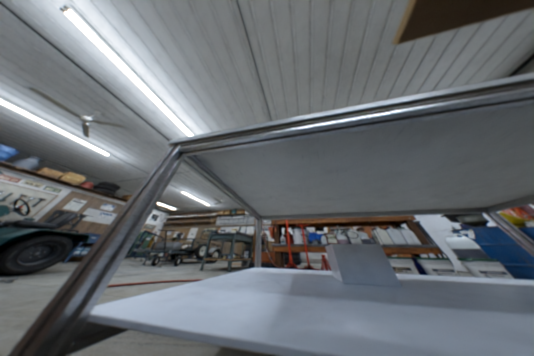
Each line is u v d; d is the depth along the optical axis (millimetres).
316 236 2525
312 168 670
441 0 182
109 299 954
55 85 2606
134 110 3033
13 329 573
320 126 405
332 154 575
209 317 247
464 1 182
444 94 356
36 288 1178
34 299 920
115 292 1118
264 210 1325
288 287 492
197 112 3027
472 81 2401
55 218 2430
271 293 410
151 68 2332
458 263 3652
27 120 3330
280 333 202
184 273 2230
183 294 380
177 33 1953
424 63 2194
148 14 1802
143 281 1557
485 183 765
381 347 176
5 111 3124
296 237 2676
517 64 2168
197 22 1855
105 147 4139
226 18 1818
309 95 2670
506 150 532
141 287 1294
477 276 1634
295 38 1972
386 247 2176
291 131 424
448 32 1888
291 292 427
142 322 225
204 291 414
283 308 297
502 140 488
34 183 3650
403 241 2199
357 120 385
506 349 178
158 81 2505
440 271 1696
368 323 239
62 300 240
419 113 362
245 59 2197
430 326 234
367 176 725
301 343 180
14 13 1793
